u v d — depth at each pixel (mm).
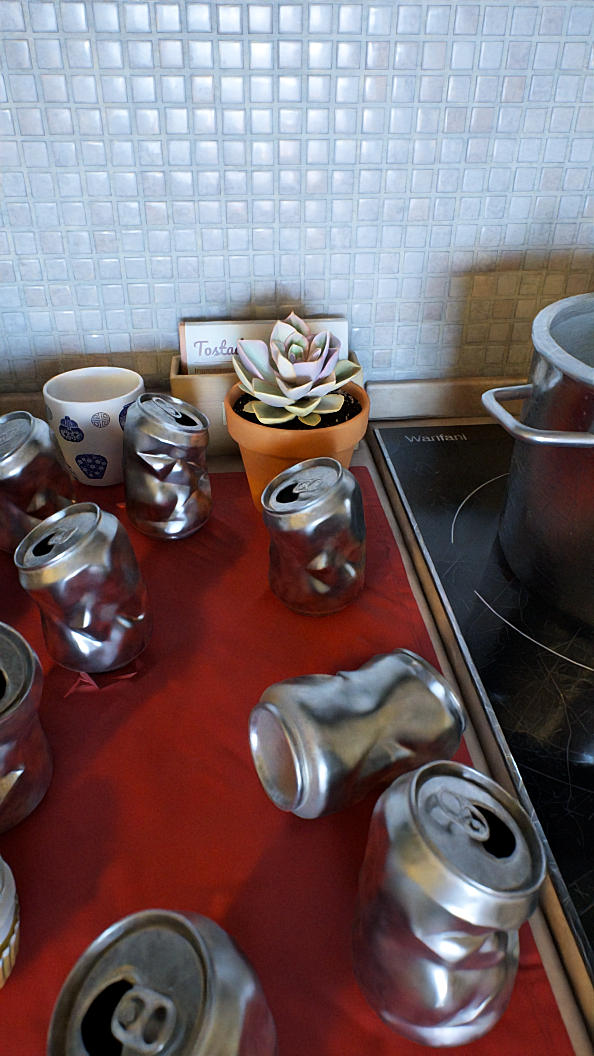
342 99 568
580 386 405
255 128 573
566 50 564
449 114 581
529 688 427
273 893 330
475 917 236
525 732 400
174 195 596
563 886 329
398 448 663
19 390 678
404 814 254
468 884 236
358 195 610
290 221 616
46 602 396
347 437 520
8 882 296
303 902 327
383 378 707
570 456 427
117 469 599
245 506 591
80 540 382
